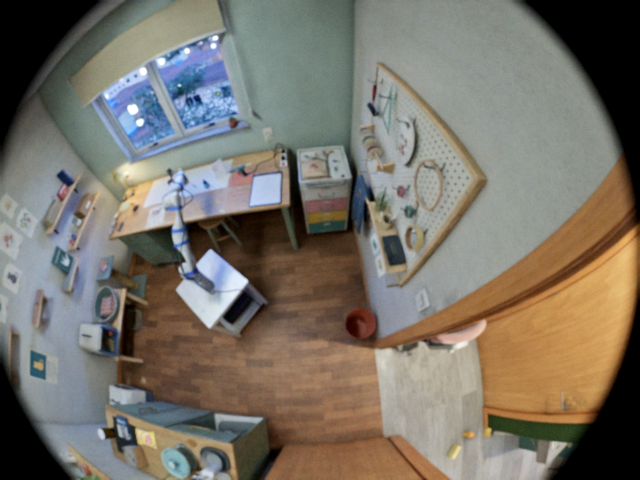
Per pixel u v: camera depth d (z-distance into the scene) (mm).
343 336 1798
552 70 97
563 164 162
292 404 1558
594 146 84
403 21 440
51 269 986
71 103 752
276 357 1752
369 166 1288
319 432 1429
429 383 1526
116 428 760
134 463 595
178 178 1204
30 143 537
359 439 1358
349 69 1208
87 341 1171
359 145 1531
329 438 1397
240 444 907
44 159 780
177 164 1789
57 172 992
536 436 548
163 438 789
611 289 297
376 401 1517
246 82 1237
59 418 546
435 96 481
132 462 596
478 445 1119
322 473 861
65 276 1146
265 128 1623
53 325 904
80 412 842
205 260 1557
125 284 1912
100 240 1702
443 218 572
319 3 746
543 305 852
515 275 310
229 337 1848
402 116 694
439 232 596
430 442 1259
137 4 390
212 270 1515
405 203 843
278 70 1188
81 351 1176
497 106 272
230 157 1848
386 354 1694
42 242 883
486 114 314
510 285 325
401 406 1468
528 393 816
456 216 505
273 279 2079
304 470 912
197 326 1904
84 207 1331
